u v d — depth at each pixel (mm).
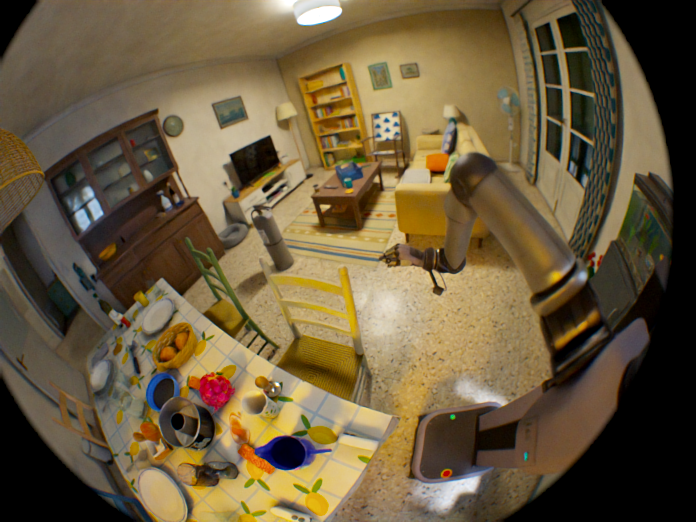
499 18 1455
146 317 877
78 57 581
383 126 3438
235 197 3000
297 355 905
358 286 1737
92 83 1070
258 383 468
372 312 1480
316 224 2763
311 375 797
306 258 2247
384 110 3456
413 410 794
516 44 1467
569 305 125
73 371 885
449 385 837
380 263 1886
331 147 4172
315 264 2128
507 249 229
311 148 4702
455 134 2204
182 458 276
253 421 427
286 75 3898
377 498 369
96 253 1563
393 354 1148
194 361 643
